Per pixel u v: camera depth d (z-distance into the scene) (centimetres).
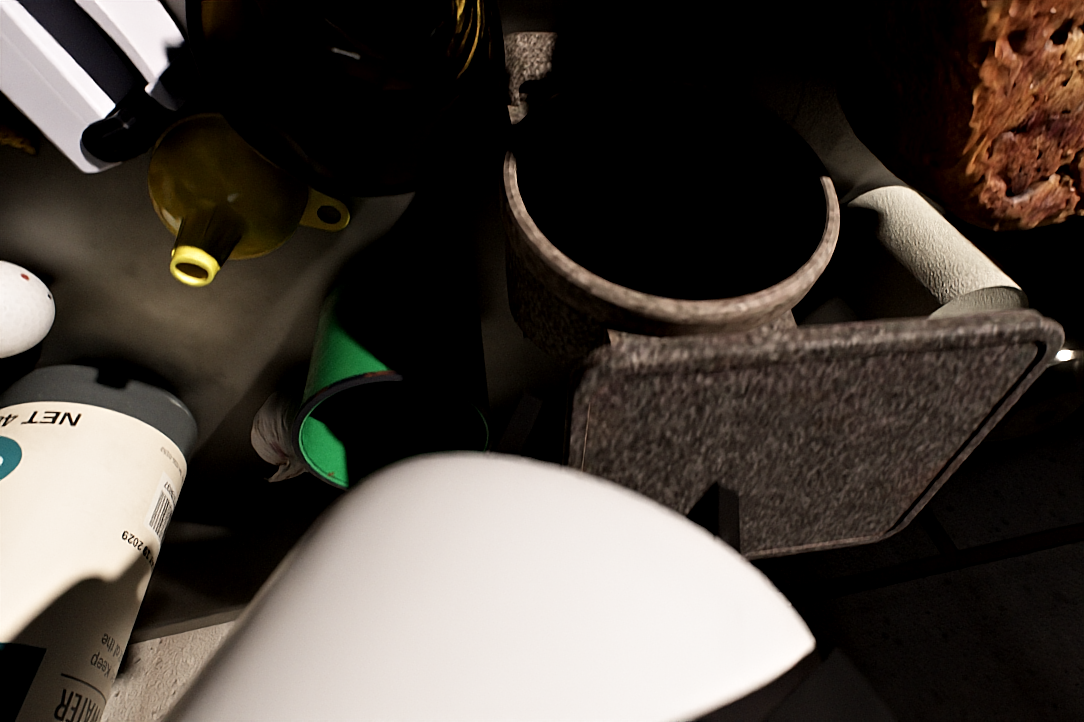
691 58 22.8
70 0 19.5
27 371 30.3
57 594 23.4
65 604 23.4
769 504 15.1
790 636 6.6
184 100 20.1
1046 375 21.9
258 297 29.4
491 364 35.3
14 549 23.3
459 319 23.6
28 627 22.1
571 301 17.6
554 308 19.0
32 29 17.6
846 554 33.2
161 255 27.0
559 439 39.5
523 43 22.2
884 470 14.8
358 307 26.6
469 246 29.3
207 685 5.2
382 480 7.2
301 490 40.0
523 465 7.2
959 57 16.7
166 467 30.4
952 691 28.0
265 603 5.9
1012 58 16.3
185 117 22.9
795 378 11.6
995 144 18.1
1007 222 20.4
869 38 20.6
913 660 29.2
